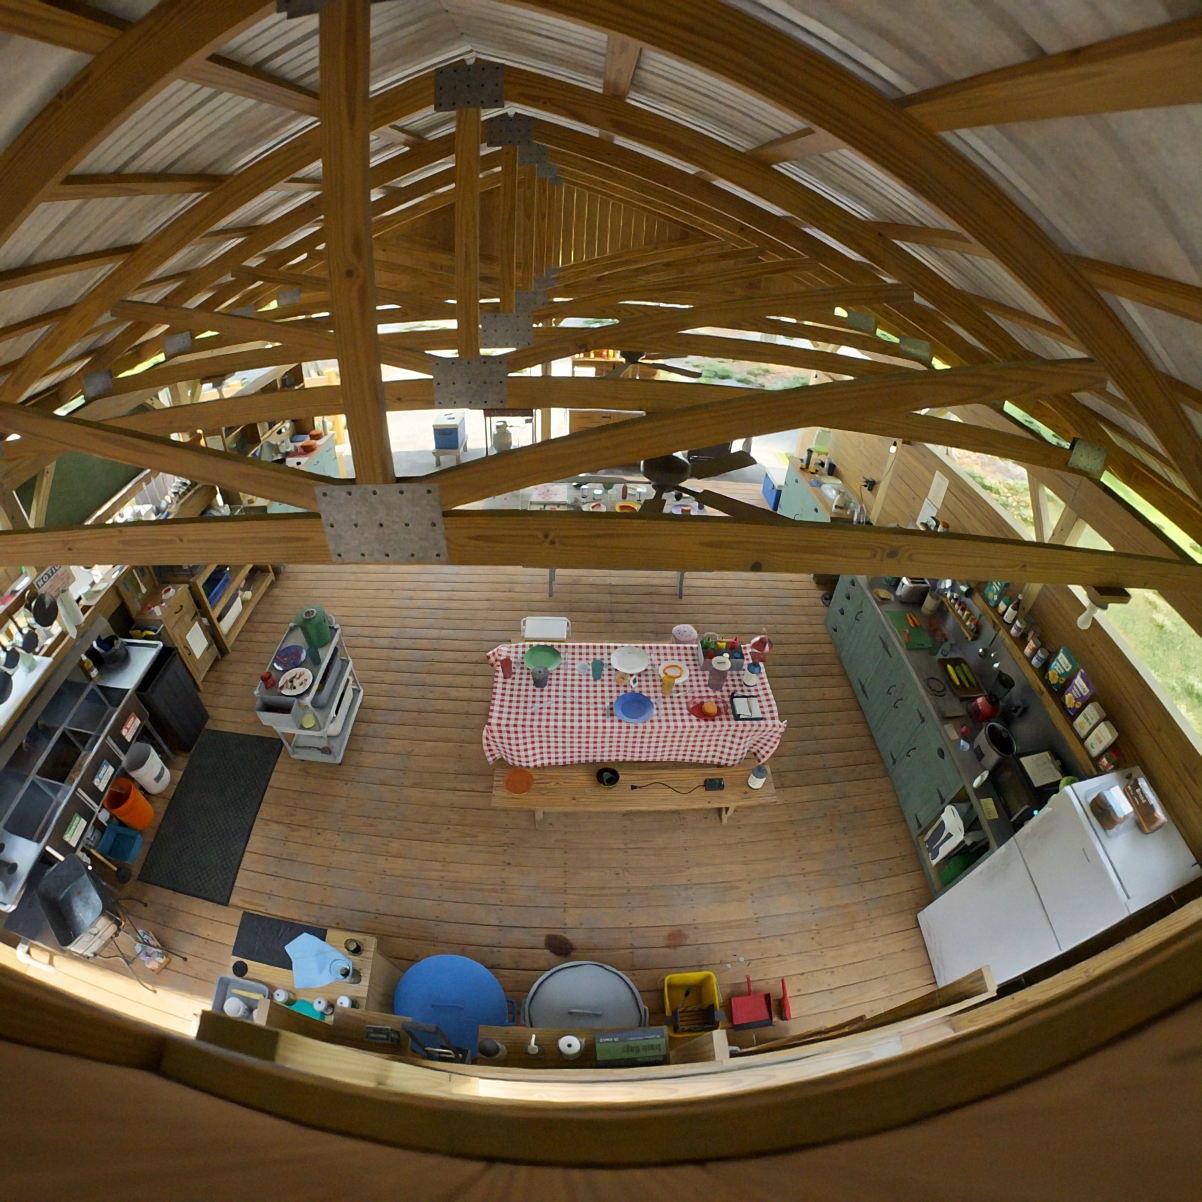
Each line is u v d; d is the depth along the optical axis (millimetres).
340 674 3806
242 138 1187
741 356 3175
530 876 3224
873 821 3615
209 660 4211
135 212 1220
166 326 3620
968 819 3194
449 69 1288
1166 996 193
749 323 4061
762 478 7976
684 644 4164
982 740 2940
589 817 3613
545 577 5718
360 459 1118
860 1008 2509
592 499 5549
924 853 3265
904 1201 95
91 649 2924
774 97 682
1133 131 370
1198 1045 111
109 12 401
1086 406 2251
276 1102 270
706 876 3292
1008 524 3269
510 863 3284
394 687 4389
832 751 4141
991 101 487
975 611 3647
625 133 1509
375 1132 255
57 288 1312
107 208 1048
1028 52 372
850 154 1146
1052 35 317
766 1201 130
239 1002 1578
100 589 3135
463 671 4606
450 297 4814
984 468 9610
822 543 1324
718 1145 230
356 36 557
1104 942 1933
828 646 5138
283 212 2411
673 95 1280
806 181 1693
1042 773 2528
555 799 3237
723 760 3518
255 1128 201
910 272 1833
